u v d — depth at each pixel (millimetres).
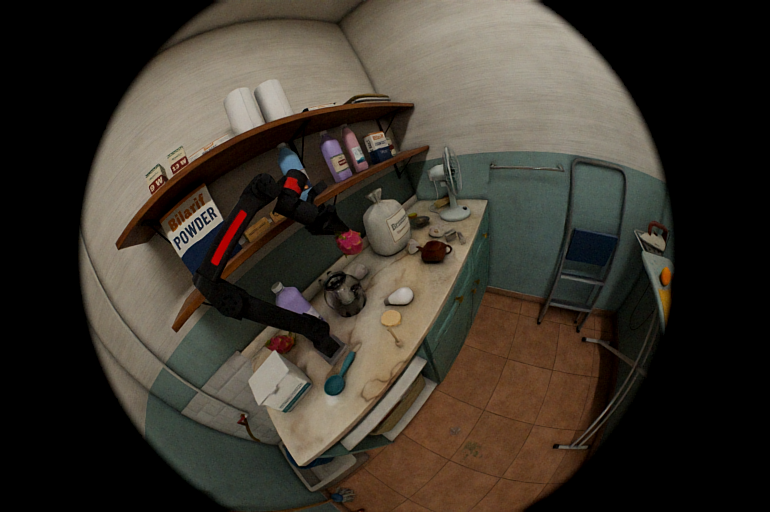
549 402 393
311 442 240
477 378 835
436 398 844
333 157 606
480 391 750
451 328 666
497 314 1146
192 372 323
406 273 683
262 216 581
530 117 431
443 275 596
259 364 517
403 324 498
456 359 1024
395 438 677
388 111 775
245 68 298
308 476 374
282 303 469
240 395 482
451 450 485
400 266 733
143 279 203
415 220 957
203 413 279
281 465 380
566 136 339
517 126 516
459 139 789
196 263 314
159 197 164
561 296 798
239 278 537
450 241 736
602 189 293
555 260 745
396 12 286
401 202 1175
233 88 315
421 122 853
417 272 663
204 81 190
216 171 354
